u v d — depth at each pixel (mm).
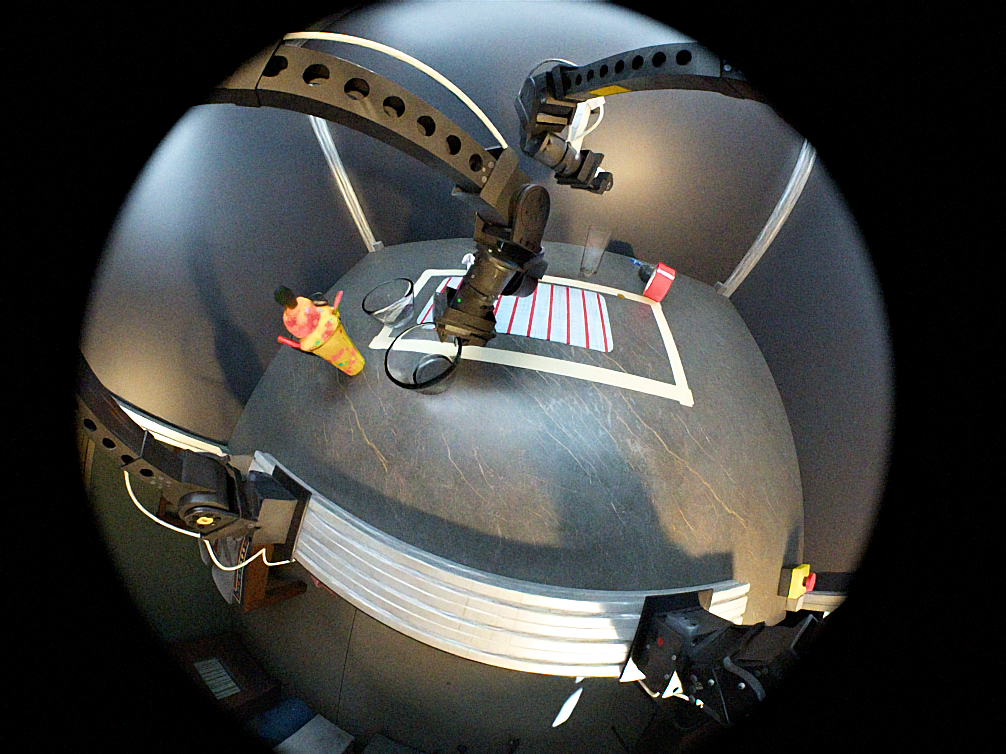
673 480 245
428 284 543
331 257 607
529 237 191
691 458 255
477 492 279
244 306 353
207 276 214
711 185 223
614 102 163
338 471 307
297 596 622
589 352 376
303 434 349
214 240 190
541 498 266
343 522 230
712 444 256
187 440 216
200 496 89
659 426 291
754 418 256
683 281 502
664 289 376
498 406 340
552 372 361
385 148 380
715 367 330
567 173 230
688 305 437
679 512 220
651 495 242
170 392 176
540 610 169
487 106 257
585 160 195
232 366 358
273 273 410
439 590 186
